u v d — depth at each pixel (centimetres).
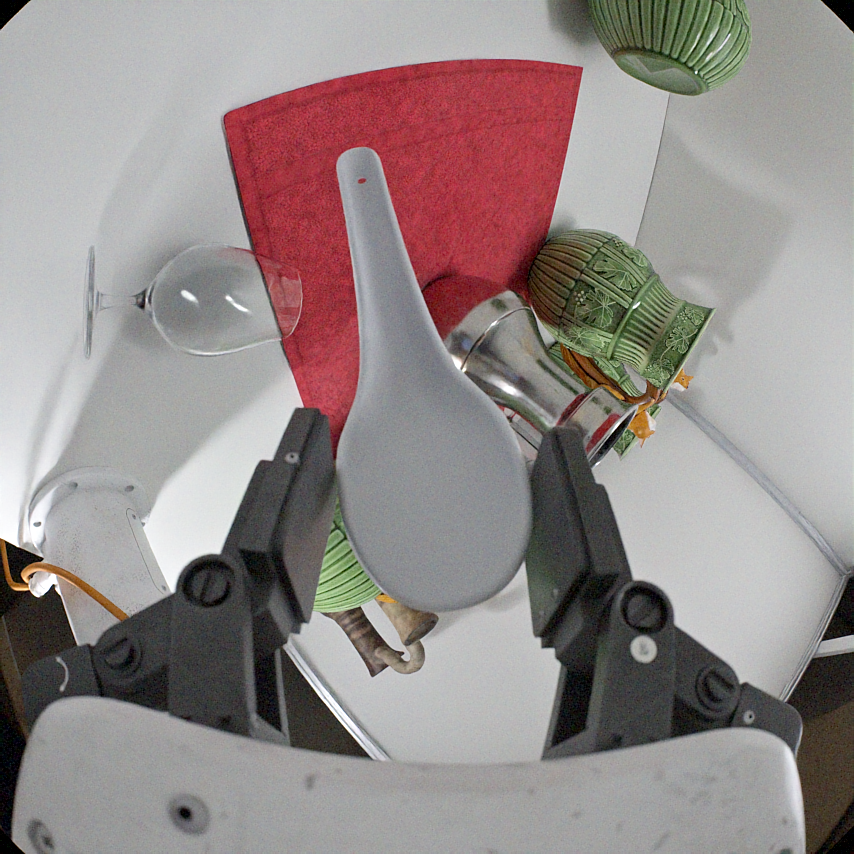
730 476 79.8
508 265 48.8
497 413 10.9
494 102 29.5
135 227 19.4
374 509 10.5
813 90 24.1
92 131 13.4
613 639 5.6
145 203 18.9
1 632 95.9
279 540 6.6
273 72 18.1
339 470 10.5
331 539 38.7
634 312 43.6
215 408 33.8
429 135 28.6
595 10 22.5
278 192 24.5
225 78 16.5
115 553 24.5
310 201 26.6
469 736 62.5
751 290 56.8
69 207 15.3
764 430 71.1
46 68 8.5
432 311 38.3
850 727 59.5
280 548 6.5
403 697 67.2
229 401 34.5
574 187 46.9
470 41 23.7
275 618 6.6
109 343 22.9
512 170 37.4
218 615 5.5
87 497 26.3
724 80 22.0
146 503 32.8
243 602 5.8
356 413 11.4
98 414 25.3
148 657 5.2
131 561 25.2
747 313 60.4
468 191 35.9
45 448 22.8
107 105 12.9
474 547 10.0
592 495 7.6
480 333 36.1
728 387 74.3
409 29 20.5
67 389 22.1
